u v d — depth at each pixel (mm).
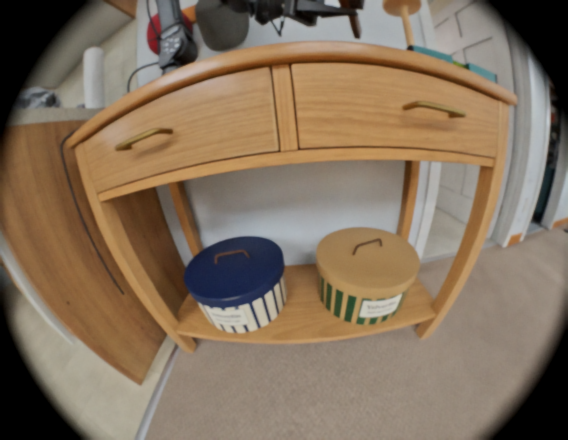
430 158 219
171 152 224
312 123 208
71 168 257
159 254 635
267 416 321
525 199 572
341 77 179
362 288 376
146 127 204
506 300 417
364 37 385
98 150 213
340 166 596
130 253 345
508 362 212
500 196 713
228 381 423
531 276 428
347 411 311
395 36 365
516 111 436
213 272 483
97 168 228
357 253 500
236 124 209
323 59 169
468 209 1053
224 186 637
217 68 165
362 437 232
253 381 427
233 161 235
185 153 225
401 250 478
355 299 408
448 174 1265
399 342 475
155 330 517
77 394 198
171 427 247
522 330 263
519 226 661
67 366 273
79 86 380
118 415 216
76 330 216
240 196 653
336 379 410
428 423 203
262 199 656
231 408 339
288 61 172
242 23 321
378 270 419
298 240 727
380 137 210
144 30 335
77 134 182
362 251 506
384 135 208
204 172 241
